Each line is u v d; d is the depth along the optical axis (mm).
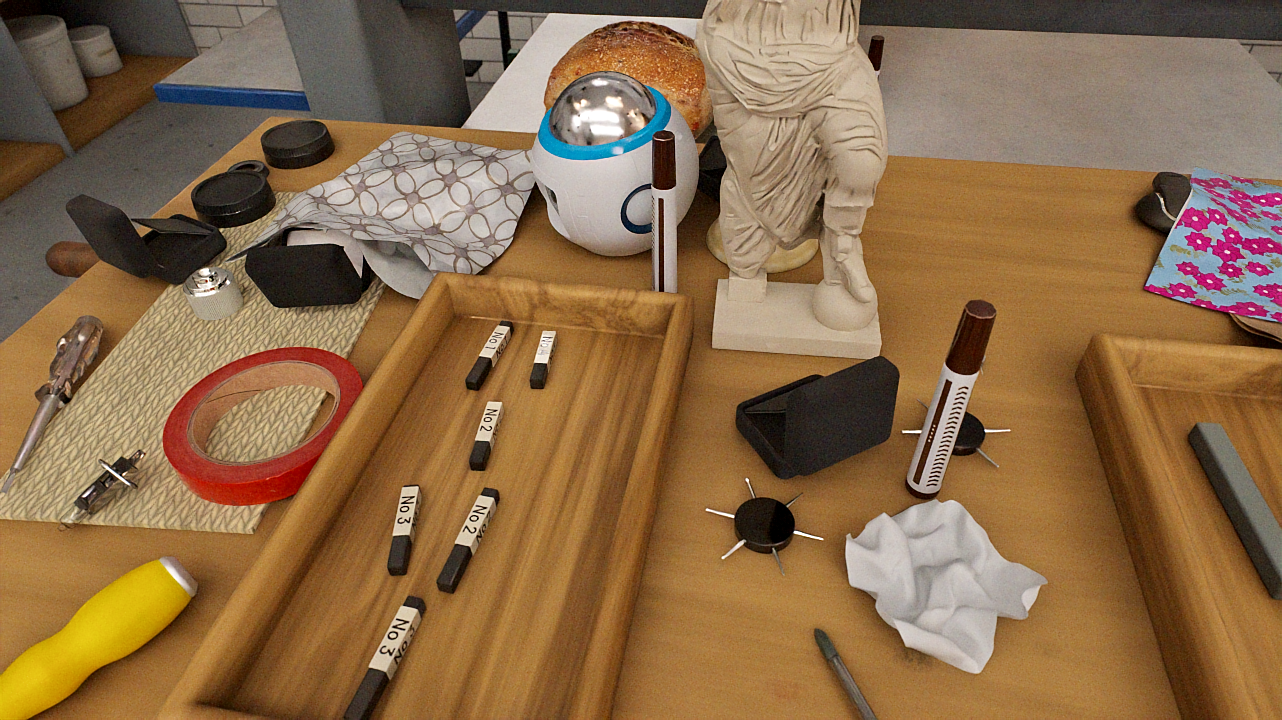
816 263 572
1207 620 322
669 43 882
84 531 414
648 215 535
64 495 428
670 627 364
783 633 361
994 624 346
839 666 341
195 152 2709
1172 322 513
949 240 589
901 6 755
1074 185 641
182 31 3152
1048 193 633
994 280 551
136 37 3209
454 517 407
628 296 494
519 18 2881
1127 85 990
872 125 386
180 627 371
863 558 371
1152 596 360
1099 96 970
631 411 459
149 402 480
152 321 538
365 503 415
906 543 372
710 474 430
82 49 3020
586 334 511
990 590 373
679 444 447
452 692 338
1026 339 504
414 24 887
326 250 496
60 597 385
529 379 471
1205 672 313
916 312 528
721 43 394
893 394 395
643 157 516
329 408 476
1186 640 329
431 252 540
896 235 596
